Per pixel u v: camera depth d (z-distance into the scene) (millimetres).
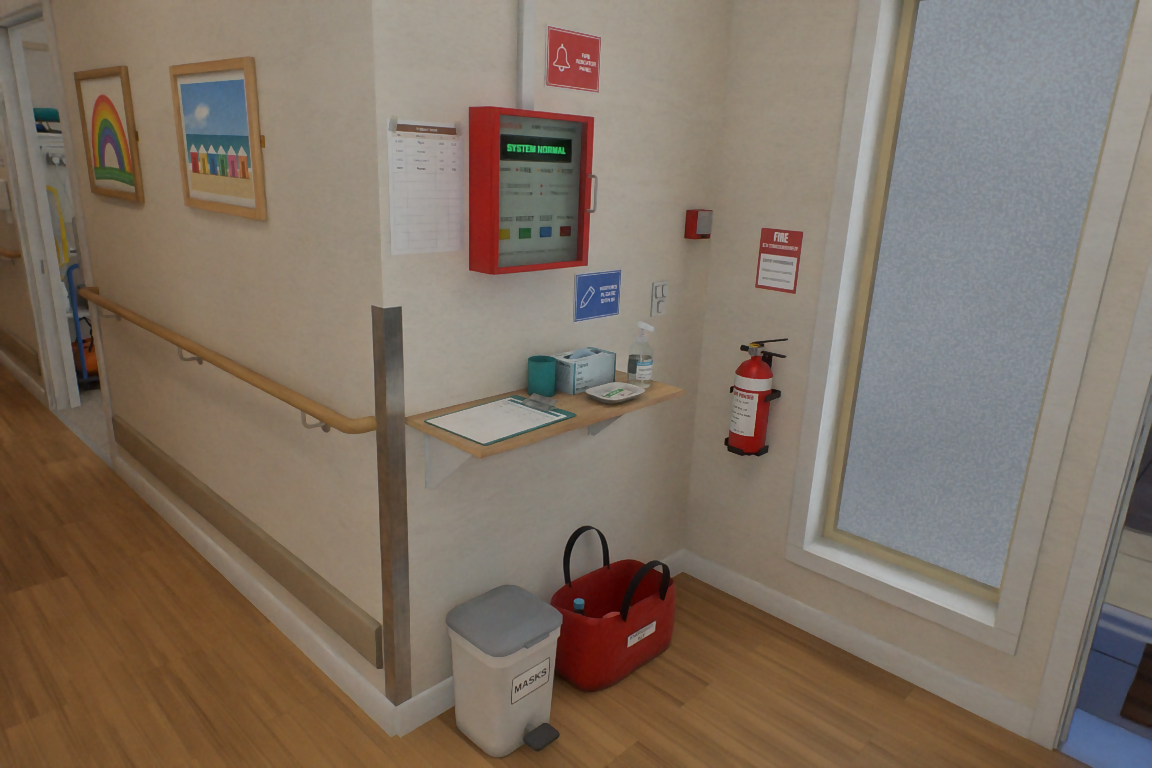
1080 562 2013
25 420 4297
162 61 2398
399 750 2044
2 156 4166
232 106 2090
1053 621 2101
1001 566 2321
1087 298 1896
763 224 2498
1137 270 1832
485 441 1726
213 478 2772
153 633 2489
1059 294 2088
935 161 2246
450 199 1822
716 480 2821
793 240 2431
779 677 2401
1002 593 2164
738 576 2813
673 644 2540
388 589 1982
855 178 2243
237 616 2594
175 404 2920
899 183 2328
